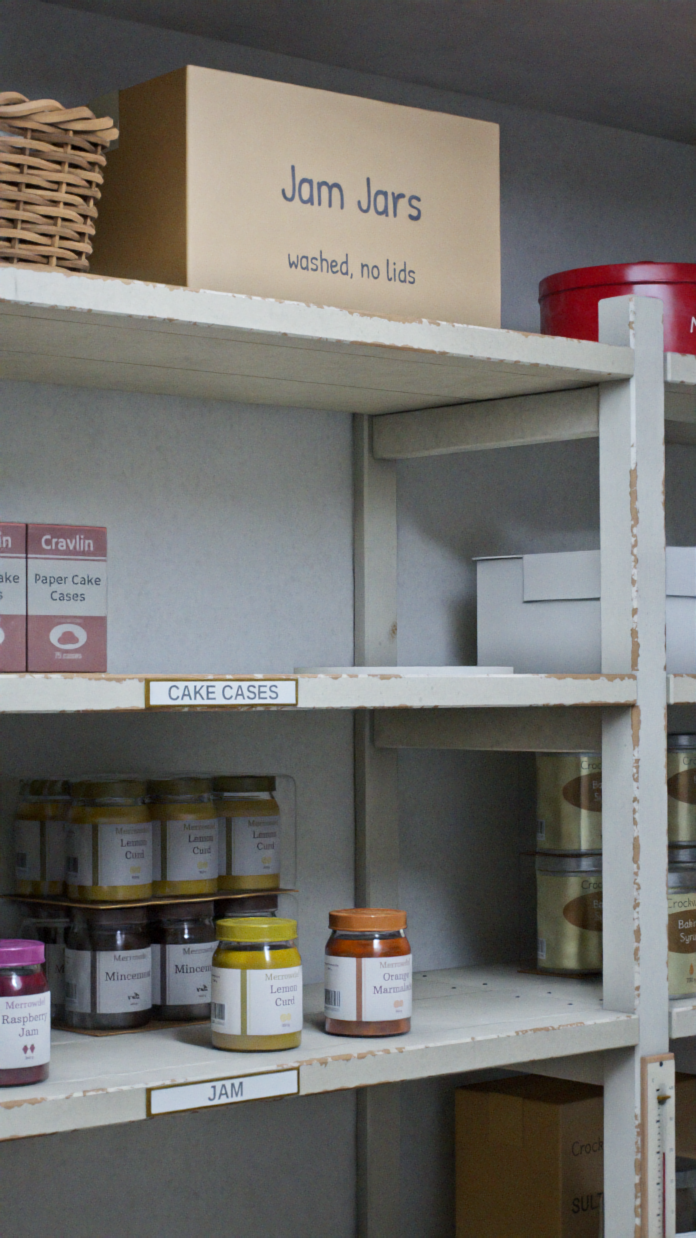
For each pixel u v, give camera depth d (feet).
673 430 8.487
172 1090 5.833
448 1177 8.235
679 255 9.142
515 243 8.553
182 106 6.261
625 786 7.025
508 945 8.451
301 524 7.863
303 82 7.911
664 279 7.578
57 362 6.631
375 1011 6.507
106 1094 5.710
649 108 8.615
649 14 7.397
